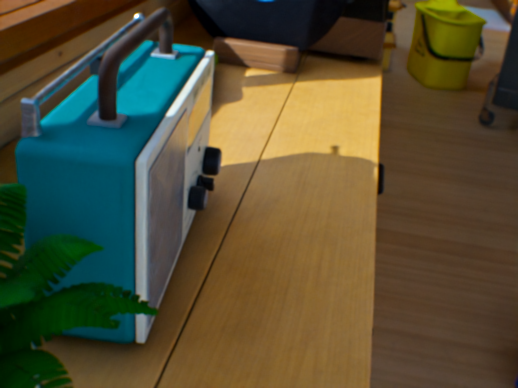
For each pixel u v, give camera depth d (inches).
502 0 245.20
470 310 73.20
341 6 41.68
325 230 24.87
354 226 25.37
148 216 15.93
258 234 24.14
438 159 111.98
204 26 43.85
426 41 145.51
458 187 102.46
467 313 72.63
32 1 29.57
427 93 145.94
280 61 42.84
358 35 46.06
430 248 84.68
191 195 21.99
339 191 28.01
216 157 24.52
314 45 47.02
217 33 43.86
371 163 31.04
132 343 18.18
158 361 17.63
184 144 19.71
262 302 20.43
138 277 16.59
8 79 28.46
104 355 17.64
